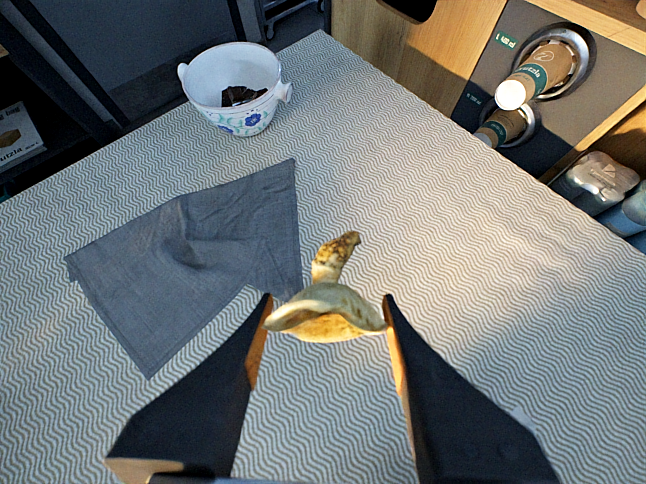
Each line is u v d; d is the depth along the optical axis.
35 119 1.231
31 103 1.275
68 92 1.274
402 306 0.461
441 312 0.454
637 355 0.415
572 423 0.385
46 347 0.464
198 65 0.578
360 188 0.558
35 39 1.247
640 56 0.476
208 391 0.096
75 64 1.388
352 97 0.663
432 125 0.615
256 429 0.402
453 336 0.438
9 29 1.067
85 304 0.490
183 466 0.079
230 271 0.488
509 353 0.424
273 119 0.647
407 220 0.524
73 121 1.213
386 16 0.814
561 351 0.422
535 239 0.496
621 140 0.692
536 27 0.562
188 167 0.602
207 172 0.594
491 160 0.569
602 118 0.565
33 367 0.452
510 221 0.512
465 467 0.074
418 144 0.595
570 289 0.458
